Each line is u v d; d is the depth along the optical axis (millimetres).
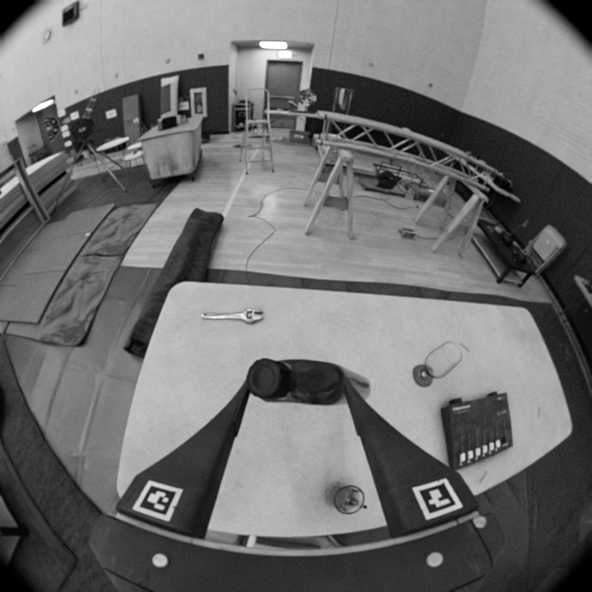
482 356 714
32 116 3297
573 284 1882
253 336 704
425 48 2872
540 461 896
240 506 403
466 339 760
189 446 104
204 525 66
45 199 2283
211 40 3028
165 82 3611
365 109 4466
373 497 431
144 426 489
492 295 2062
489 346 745
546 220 2341
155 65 3263
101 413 1044
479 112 3367
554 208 2115
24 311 1287
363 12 2422
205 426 124
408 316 807
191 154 2659
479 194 1746
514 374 662
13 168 1386
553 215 2166
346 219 2581
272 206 2613
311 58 3958
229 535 761
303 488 446
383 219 2702
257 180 3082
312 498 430
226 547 53
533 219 2642
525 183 2665
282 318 756
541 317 1949
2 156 2367
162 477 78
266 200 2699
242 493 425
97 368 1219
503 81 2228
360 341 725
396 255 2252
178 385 579
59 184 2541
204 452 101
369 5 2232
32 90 2156
